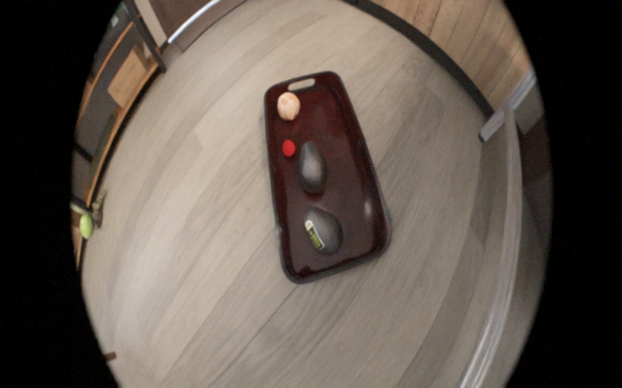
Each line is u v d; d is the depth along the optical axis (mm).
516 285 263
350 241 377
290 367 307
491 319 132
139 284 353
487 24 225
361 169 424
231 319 340
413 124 469
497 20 169
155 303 338
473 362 119
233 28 724
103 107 506
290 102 428
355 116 406
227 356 311
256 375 299
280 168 435
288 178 426
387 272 357
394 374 282
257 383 292
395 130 462
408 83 523
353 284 356
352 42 599
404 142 450
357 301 344
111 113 623
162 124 549
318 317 340
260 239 393
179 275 368
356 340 319
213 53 658
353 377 291
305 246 379
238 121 498
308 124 469
